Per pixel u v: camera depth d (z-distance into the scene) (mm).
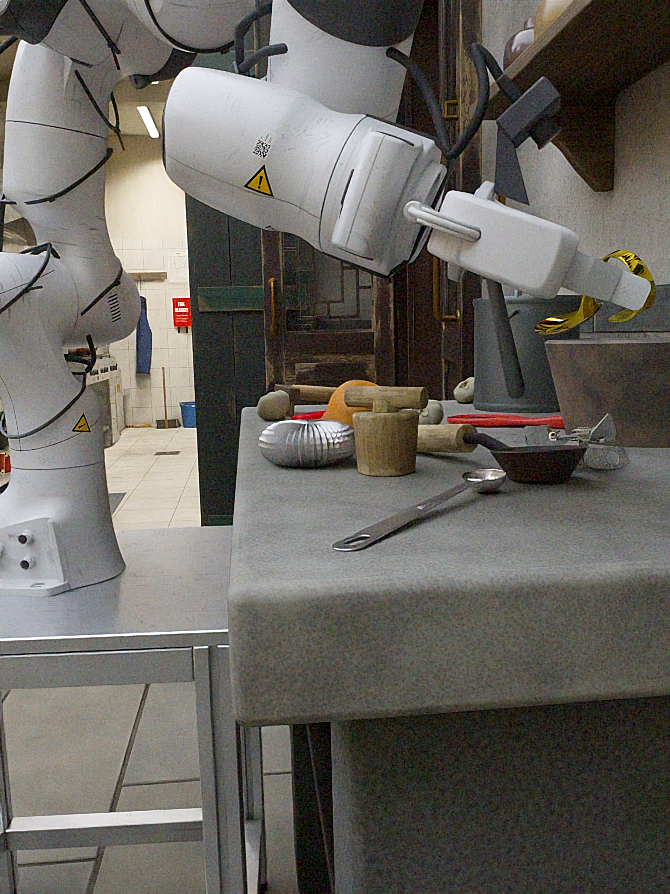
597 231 1219
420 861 432
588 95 1133
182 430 7772
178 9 643
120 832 1240
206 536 1152
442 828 431
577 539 430
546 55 964
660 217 1033
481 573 376
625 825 443
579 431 638
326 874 1264
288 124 472
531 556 400
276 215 497
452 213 406
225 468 3029
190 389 8202
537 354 1083
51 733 1815
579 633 379
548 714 428
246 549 426
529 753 430
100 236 913
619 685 386
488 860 437
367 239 428
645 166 1066
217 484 3039
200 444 3018
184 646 783
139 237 7931
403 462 633
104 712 1913
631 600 380
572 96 1132
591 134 1142
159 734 1801
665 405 735
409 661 372
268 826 1452
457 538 439
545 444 718
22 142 846
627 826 444
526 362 1087
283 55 513
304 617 363
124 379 8113
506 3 1583
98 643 776
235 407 2993
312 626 364
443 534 448
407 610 368
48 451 911
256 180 480
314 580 370
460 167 1451
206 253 2912
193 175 498
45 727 1844
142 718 1879
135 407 8166
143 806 1522
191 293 2935
